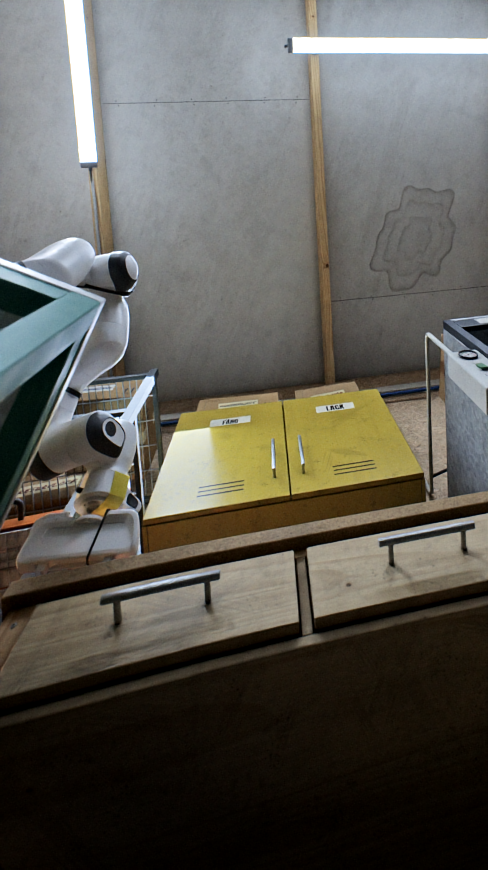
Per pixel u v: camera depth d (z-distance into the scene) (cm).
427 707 65.7
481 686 67.1
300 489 134.3
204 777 60.4
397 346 277.7
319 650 62.1
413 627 64.5
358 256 269.1
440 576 69.2
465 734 67.1
